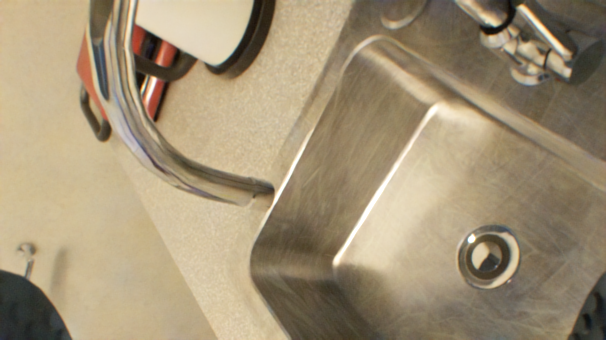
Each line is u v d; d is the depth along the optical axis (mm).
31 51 1082
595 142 393
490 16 357
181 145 921
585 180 555
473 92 501
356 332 751
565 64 351
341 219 788
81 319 1675
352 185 748
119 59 255
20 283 66
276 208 714
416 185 726
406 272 734
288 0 697
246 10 703
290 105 685
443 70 503
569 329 563
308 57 660
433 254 701
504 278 620
